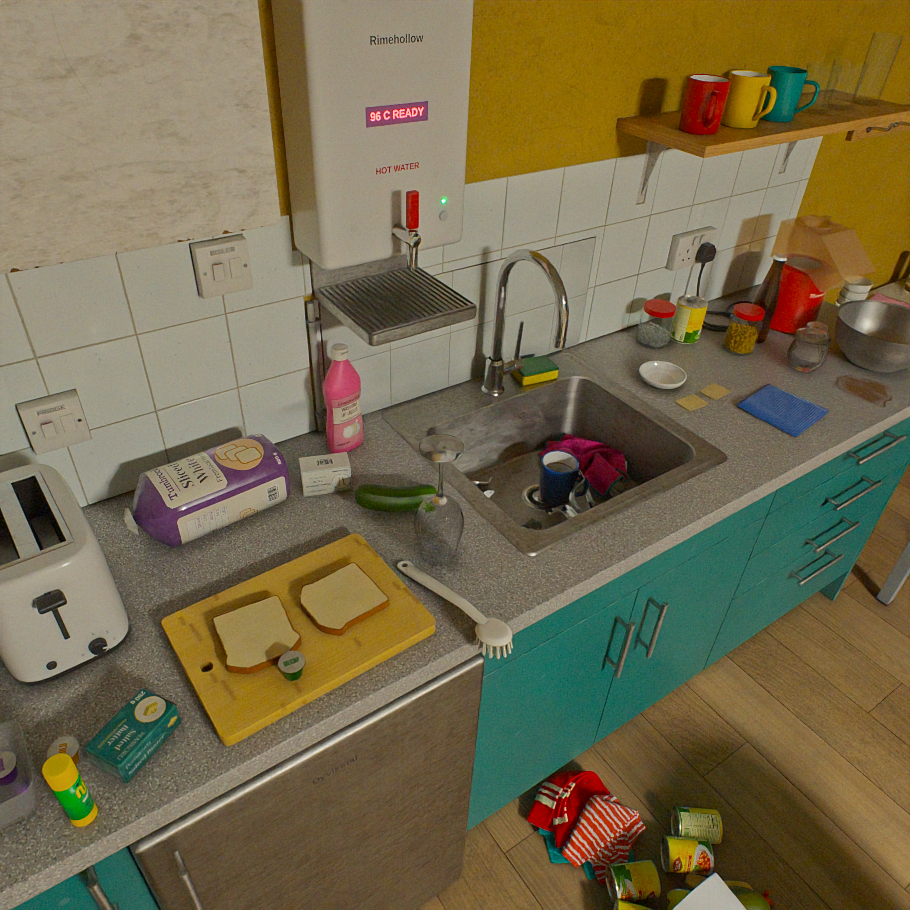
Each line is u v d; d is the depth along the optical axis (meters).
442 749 1.229
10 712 0.967
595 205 1.613
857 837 1.788
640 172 1.638
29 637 0.943
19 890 0.808
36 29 0.653
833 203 2.182
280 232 1.225
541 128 1.423
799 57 1.744
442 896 1.646
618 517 1.325
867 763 1.946
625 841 1.703
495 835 1.758
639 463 1.649
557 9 1.303
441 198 1.229
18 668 0.969
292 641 1.037
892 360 1.712
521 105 1.368
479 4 1.215
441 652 1.073
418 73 1.087
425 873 1.493
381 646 1.053
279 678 1.003
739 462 1.473
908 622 2.344
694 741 1.978
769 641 2.260
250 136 0.809
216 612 1.090
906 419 1.834
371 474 1.395
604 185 1.596
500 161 1.409
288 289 1.290
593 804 1.728
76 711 0.973
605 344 1.846
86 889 0.942
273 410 1.411
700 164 1.740
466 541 1.260
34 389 1.131
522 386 1.665
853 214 2.284
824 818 1.823
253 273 1.236
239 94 0.779
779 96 1.518
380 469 1.408
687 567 1.525
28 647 0.951
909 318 1.833
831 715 2.059
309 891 1.229
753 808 1.836
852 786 1.893
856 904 1.666
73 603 0.959
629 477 1.686
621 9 1.381
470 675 1.145
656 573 1.449
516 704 1.401
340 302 1.317
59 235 0.752
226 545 1.229
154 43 0.710
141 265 1.124
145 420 1.267
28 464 1.189
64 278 1.071
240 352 1.303
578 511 1.524
